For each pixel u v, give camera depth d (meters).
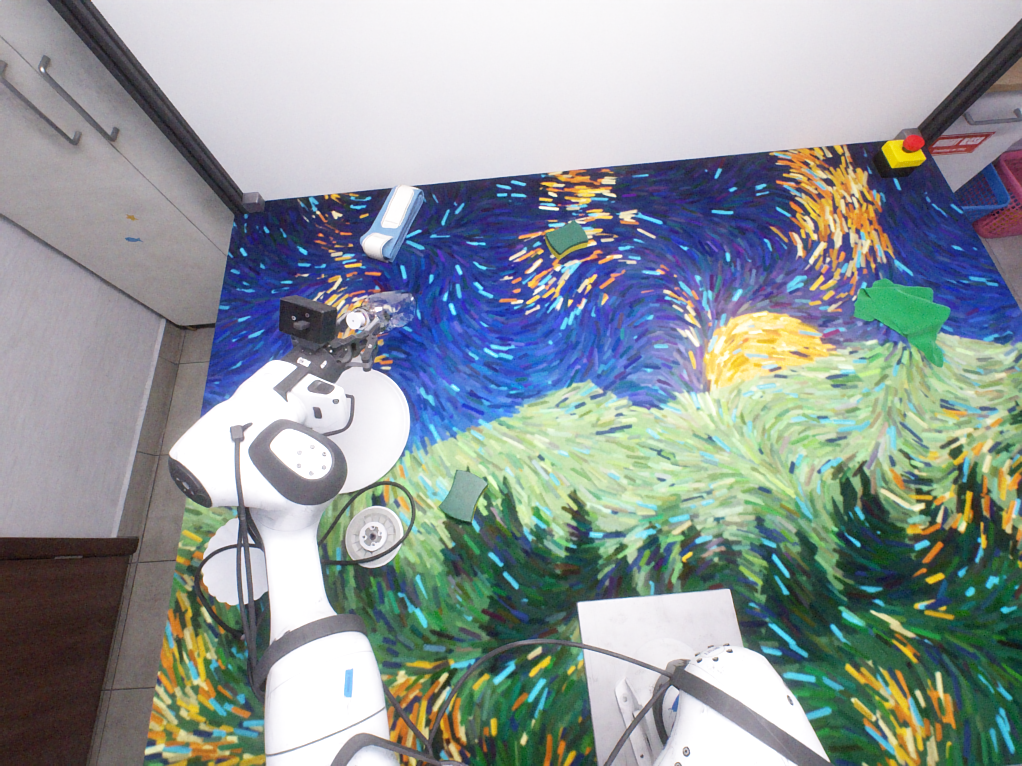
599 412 0.908
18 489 1.249
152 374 1.751
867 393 0.896
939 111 1.040
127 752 1.388
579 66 0.889
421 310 1.013
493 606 0.789
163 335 1.823
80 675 1.382
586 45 0.852
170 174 1.124
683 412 0.899
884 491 0.827
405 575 0.814
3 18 0.781
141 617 1.528
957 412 0.874
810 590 0.775
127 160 1.078
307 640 0.428
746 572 0.790
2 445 1.218
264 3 0.743
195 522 0.865
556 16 0.800
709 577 0.789
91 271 1.529
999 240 1.909
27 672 1.235
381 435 0.898
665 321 0.975
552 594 0.791
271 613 0.504
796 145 1.123
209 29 0.772
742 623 0.762
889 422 0.873
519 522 0.838
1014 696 0.706
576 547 0.818
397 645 0.774
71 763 1.331
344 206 1.133
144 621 1.523
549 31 0.823
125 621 1.526
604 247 1.051
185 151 0.952
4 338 1.244
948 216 1.039
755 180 1.103
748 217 1.064
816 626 0.755
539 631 0.772
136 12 0.739
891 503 0.819
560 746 0.712
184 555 0.844
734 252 1.030
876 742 0.694
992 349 0.917
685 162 1.134
